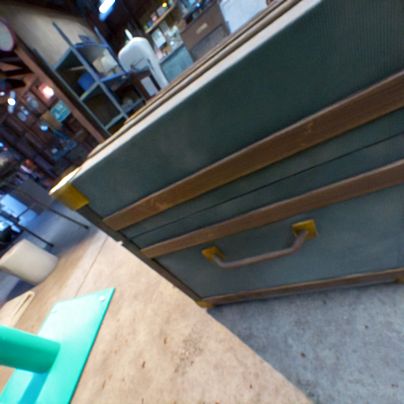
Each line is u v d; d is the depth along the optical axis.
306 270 0.389
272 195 0.273
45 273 1.511
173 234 0.358
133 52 4.117
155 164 0.260
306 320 0.428
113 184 0.292
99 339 0.741
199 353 0.505
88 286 1.062
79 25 2.954
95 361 0.679
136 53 4.124
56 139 6.478
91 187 0.301
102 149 0.358
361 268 0.365
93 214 0.340
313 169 0.240
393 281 0.381
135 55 4.148
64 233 2.158
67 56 2.054
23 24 2.045
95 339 0.750
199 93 0.197
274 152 0.223
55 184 4.693
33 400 0.699
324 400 0.338
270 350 0.427
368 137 0.207
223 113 0.207
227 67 0.181
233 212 0.304
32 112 5.932
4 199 4.656
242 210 0.299
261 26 0.224
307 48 0.165
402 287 0.379
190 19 4.288
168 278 0.473
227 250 0.373
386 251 0.325
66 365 0.727
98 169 0.276
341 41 0.160
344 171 0.237
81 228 1.916
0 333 0.685
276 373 0.396
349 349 0.362
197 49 1.812
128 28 4.471
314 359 0.379
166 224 0.344
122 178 0.282
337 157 0.229
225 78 0.186
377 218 0.280
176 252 0.397
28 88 5.422
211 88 0.193
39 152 6.812
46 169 7.336
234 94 0.194
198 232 0.336
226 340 0.490
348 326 0.384
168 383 0.497
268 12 0.352
